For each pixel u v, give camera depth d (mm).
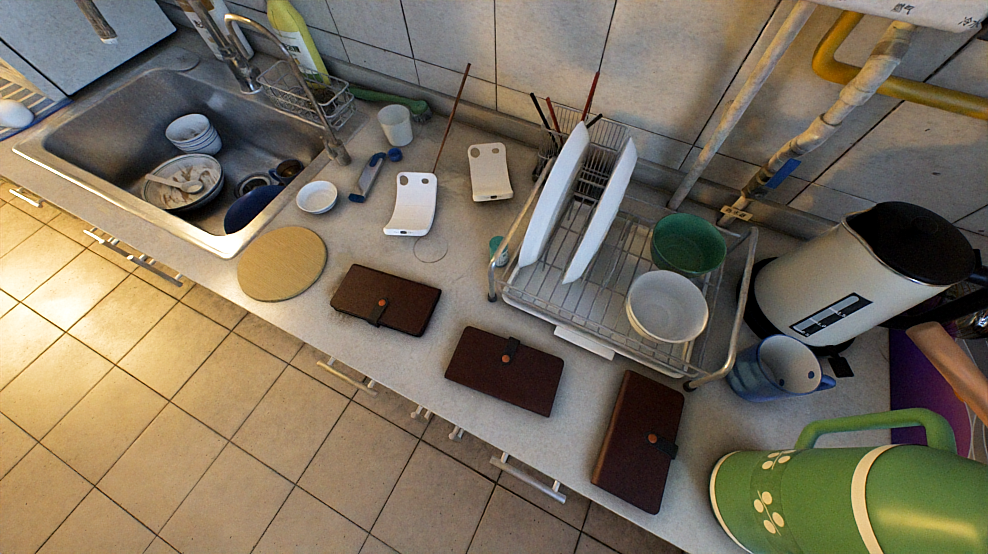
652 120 646
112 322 1452
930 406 540
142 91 944
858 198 594
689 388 541
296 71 599
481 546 1103
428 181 755
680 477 498
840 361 533
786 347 517
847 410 539
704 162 601
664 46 542
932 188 534
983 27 296
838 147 547
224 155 1066
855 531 281
